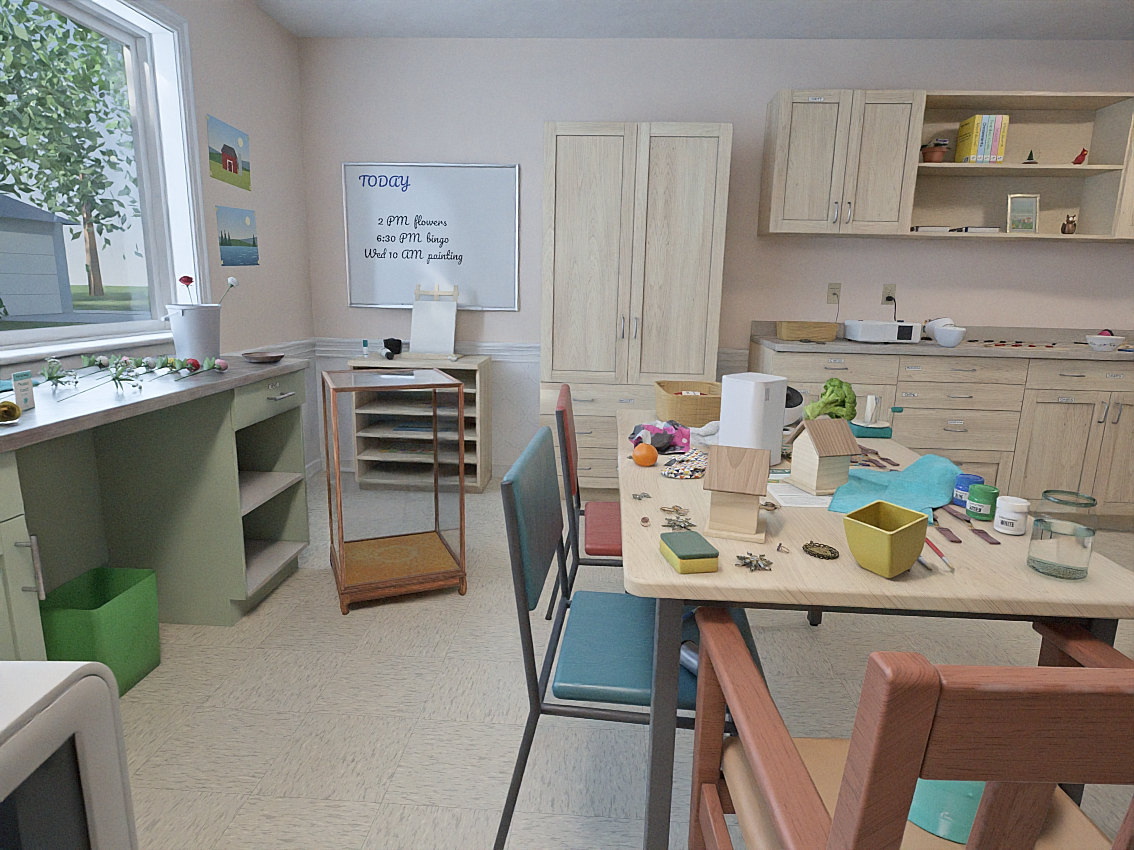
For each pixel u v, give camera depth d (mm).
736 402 1607
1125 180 3327
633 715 1192
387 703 1902
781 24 3362
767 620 2424
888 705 449
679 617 1059
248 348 3300
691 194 3283
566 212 3335
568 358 3483
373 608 2447
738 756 1039
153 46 2675
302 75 3731
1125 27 3303
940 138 3600
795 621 2421
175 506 2219
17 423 1380
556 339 3466
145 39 2649
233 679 1998
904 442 3343
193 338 2318
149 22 2552
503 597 2555
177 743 1721
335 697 1924
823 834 616
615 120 3685
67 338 2362
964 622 2442
